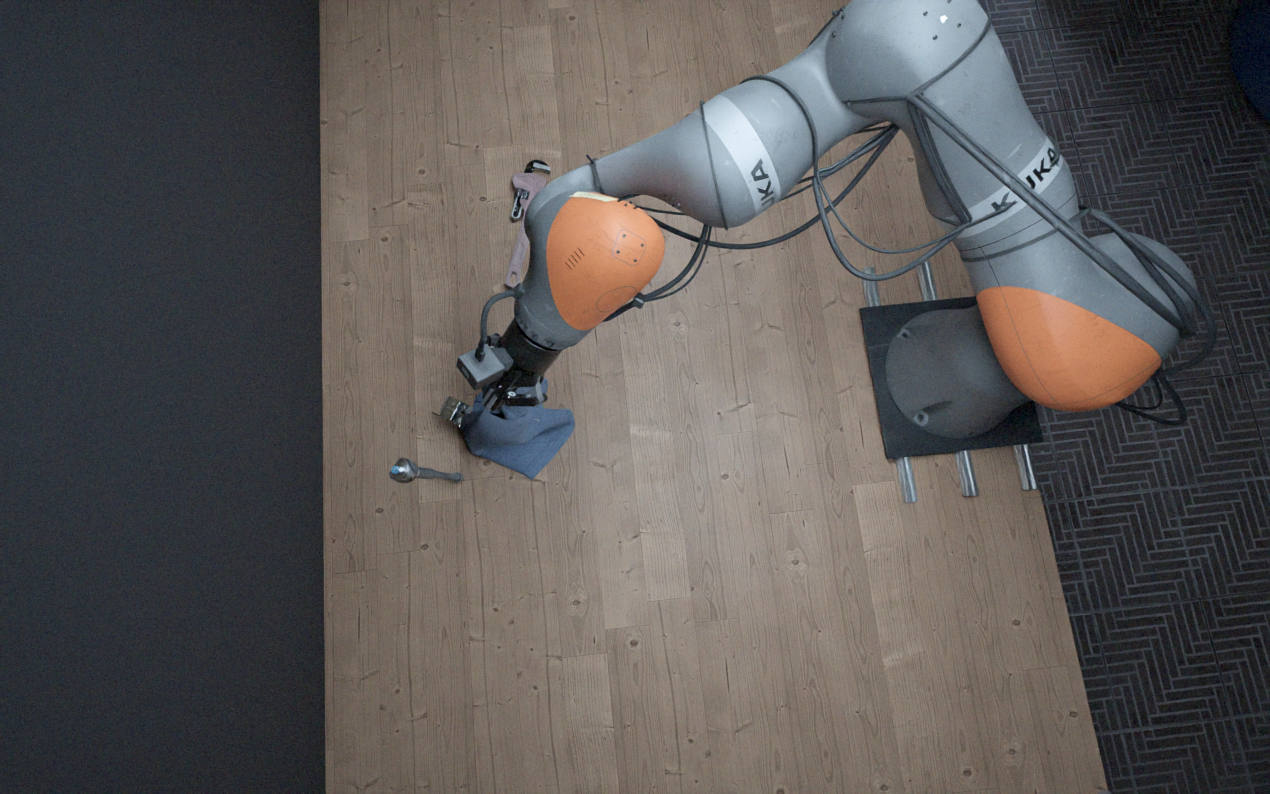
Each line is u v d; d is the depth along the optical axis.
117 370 0.681
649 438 1.116
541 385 1.075
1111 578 1.906
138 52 0.762
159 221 0.768
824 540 1.081
